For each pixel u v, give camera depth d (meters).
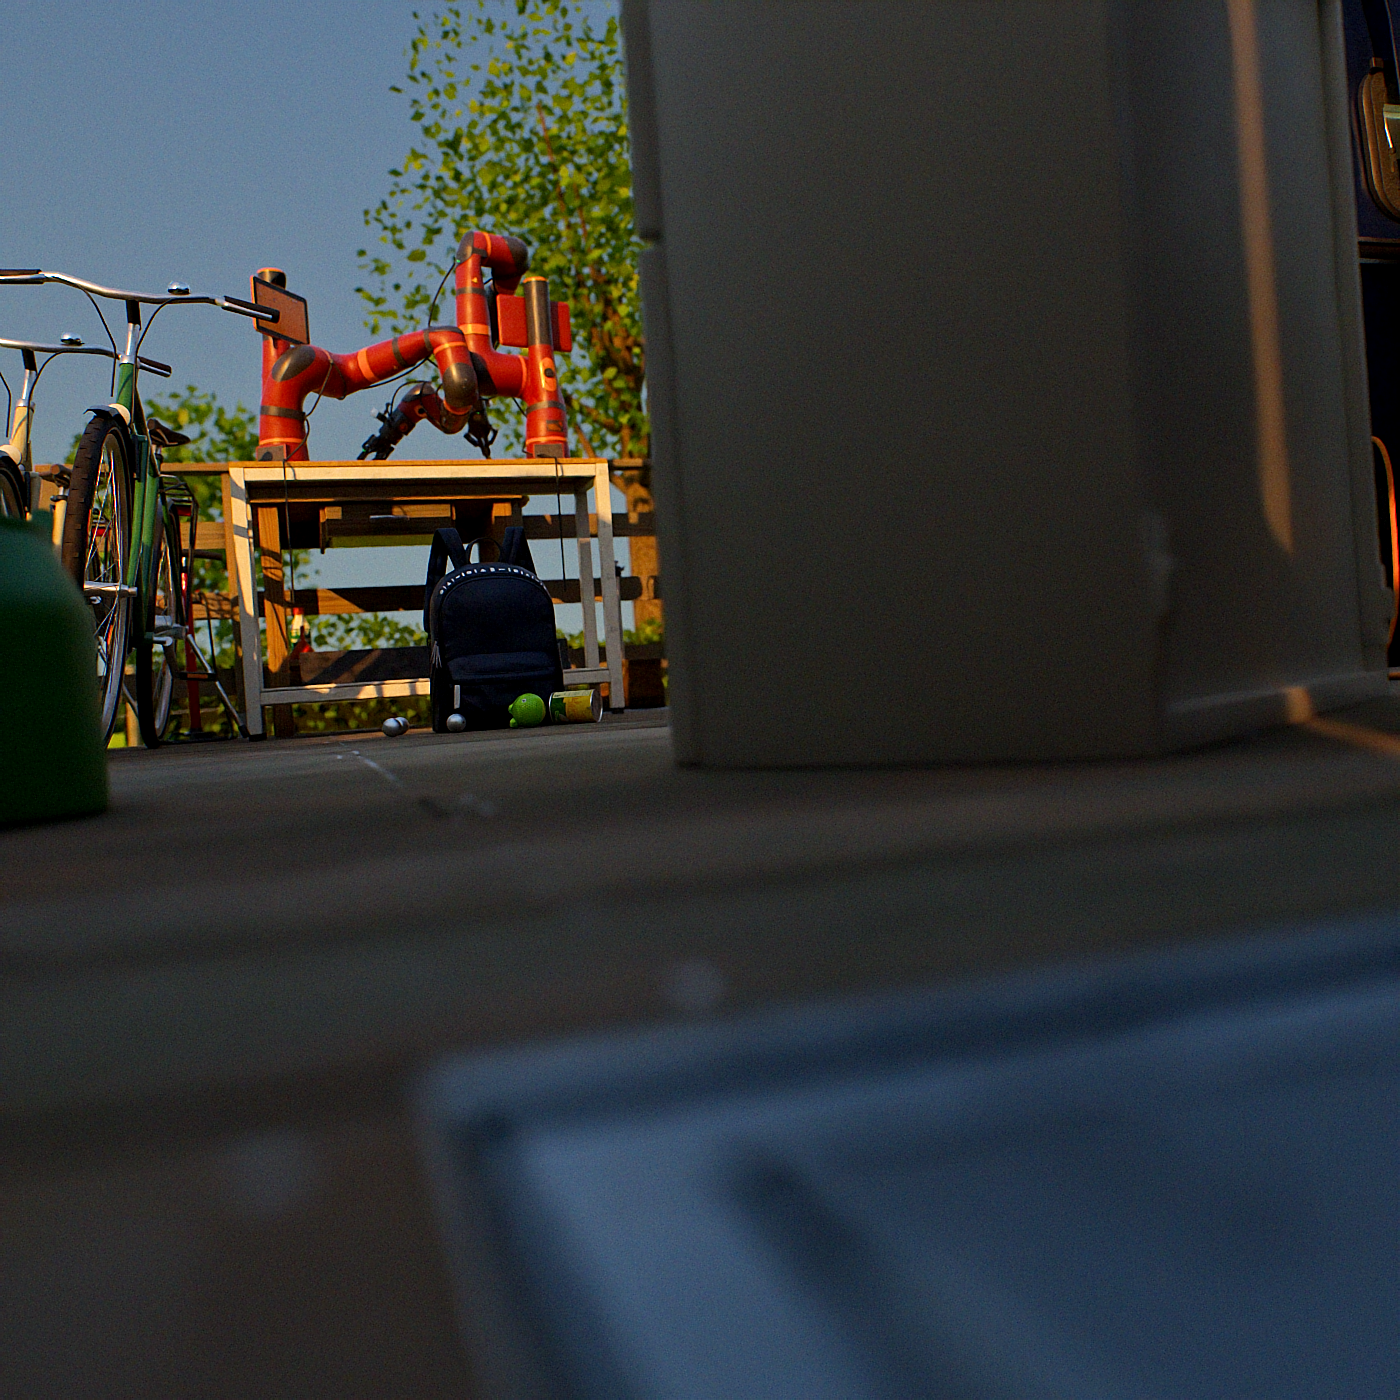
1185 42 0.866
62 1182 0.156
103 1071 0.205
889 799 0.566
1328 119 1.268
